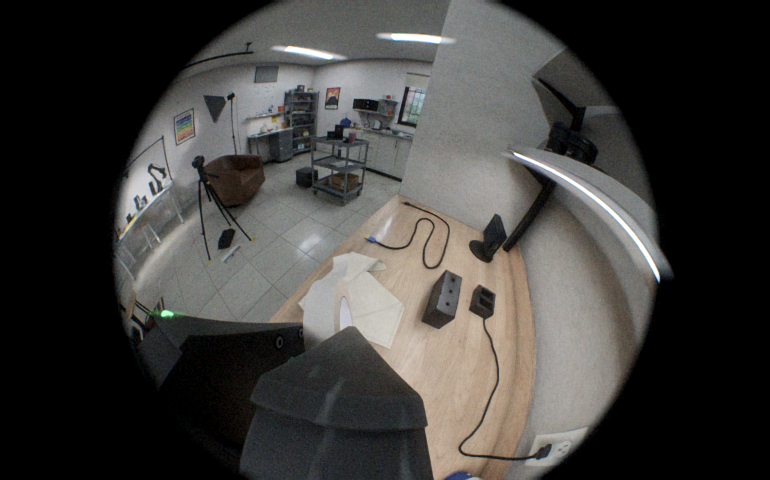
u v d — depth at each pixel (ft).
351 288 1.127
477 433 0.482
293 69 5.849
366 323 0.976
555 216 1.142
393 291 1.188
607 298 0.303
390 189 9.071
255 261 4.169
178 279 2.531
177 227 3.773
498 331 1.061
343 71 7.170
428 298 1.197
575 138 0.294
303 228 5.587
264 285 3.752
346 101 9.038
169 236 3.233
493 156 1.447
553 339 0.677
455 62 0.863
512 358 0.887
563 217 0.998
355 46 4.141
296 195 7.056
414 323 1.038
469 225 2.156
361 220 6.511
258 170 6.192
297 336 0.236
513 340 1.005
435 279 1.339
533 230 1.555
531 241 1.540
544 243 1.262
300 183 7.664
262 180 6.769
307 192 7.387
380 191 8.653
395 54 5.053
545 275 1.100
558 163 0.399
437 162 1.828
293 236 5.222
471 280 1.406
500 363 0.862
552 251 1.091
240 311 3.025
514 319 1.158
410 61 5.574
